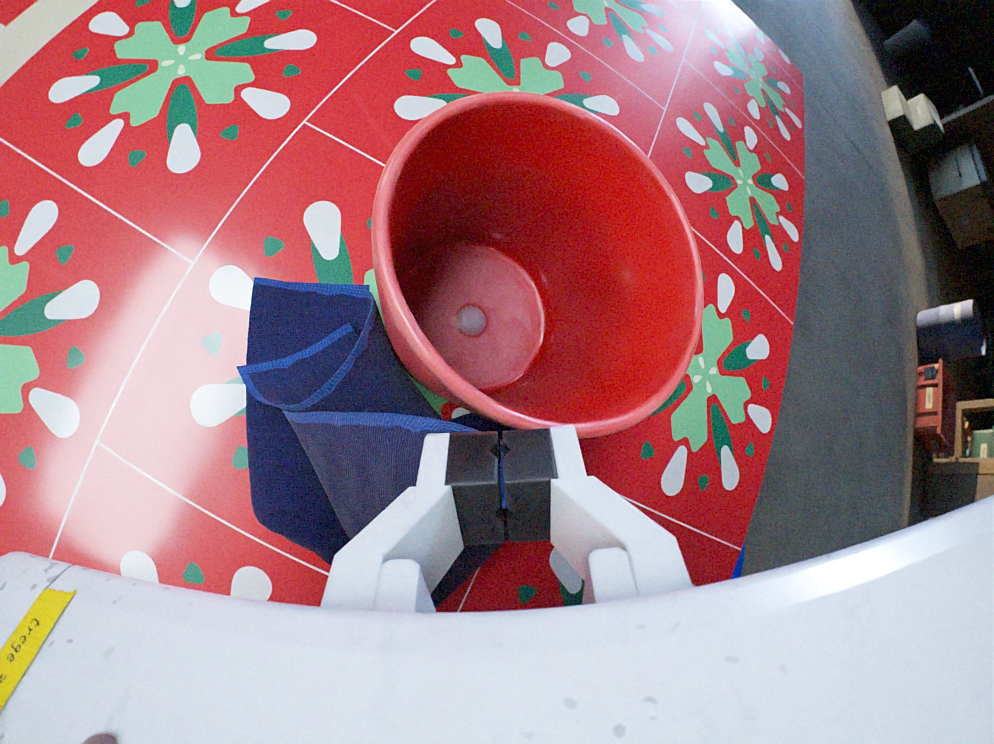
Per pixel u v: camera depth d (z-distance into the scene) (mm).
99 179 149
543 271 211
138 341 152
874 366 1934
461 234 202
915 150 3090
